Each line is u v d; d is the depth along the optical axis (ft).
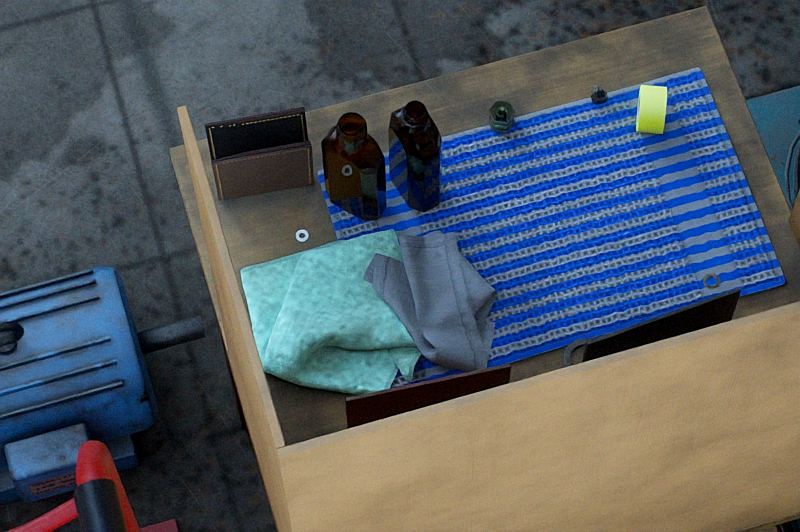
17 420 8.681
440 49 10.053
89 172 9.815
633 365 5.077
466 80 7.308
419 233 7.074
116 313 8.726
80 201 9.757
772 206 7.112
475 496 5.612
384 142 7.217
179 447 9.290
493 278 7.009
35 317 8.727
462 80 7.308
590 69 7.321
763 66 10.003
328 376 6.849
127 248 9.663
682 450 5.777
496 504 5.725
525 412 5.150
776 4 10.133
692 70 7.306
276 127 6.891
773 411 5.705
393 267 6.950
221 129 6.856
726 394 5.466
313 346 6.827
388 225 7.087
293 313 6.881
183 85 9.988
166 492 9.210
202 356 9.455
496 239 7.063
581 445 5.493
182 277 9.605
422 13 10.130
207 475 9.238
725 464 6.008
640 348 5.038
